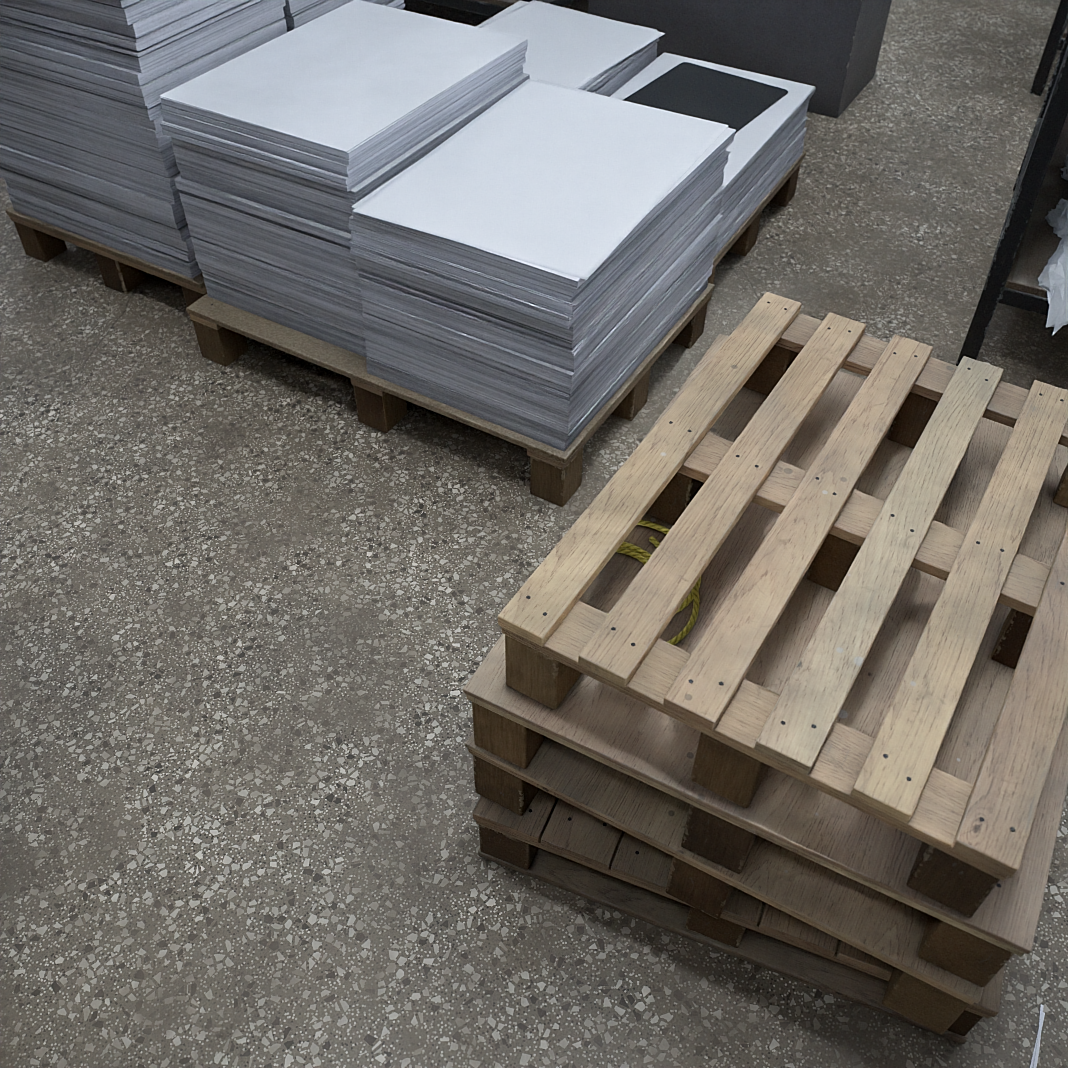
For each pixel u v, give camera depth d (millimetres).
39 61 2215
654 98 2713
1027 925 1088
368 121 1978
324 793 1659
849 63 3274
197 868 1567
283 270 2177
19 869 1560
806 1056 1387
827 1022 1418
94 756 1700
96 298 2629
